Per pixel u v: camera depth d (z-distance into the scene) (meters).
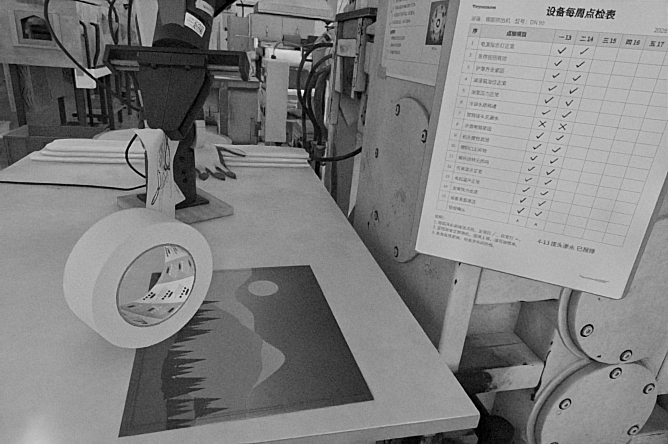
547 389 0.627
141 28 0.688
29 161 0.936
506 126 0.438
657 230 0.536
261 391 0.377
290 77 2.759
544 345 0.613
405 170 0.643
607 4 0.378
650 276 0.564
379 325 0.486
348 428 0.349
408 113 0.631
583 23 0.389
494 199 0.464
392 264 0.710
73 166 0.931
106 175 0.894
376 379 0.405
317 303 0.515
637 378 0.639
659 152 0.397
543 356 0.615
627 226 0.425
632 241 0.428
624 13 0.376
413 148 0.615
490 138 0.447
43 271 0.529
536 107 0.423
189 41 0.455
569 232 0.447
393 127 0.687
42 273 0.524
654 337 0.612
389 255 0.706
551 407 0.622
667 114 0.387
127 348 0.414
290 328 0.464
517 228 0.465
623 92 0.393
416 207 0.501
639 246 0.428
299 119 2.800
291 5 3.366
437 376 0.416
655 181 0.405
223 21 8.757
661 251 0.551
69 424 0.330
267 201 0.834
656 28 0.371
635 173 0.409
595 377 0.616
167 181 0.465
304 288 0.544
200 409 0.353
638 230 0.423
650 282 0.568
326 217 0.783
